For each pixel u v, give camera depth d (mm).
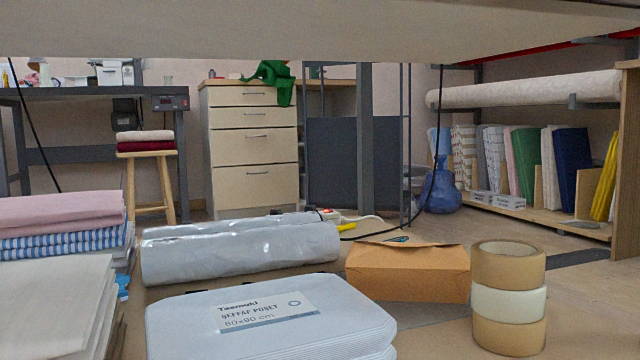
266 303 609
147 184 2792
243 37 583
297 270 940
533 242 1975
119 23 476
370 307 589
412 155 3426
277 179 2533
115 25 485
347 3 422
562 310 711
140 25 490
